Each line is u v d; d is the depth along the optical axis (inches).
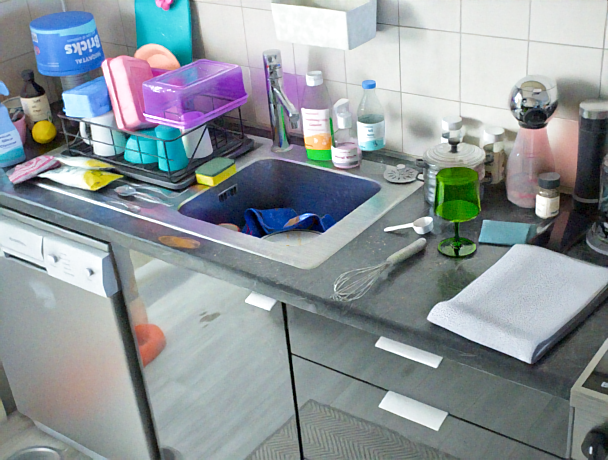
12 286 90.86
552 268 62.95
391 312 61.17
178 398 83.40
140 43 95.60
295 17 76.84
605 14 65.93
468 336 57.24
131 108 84.45
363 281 64.96
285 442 76.00
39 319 90.69
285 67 87.07
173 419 85.81
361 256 68.12
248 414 77.45
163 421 87.19
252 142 88.02
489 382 58.59
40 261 84.17
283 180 86.35
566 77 70.02
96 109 84.46
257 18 86.35
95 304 82.48
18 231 84.84
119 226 75.74
